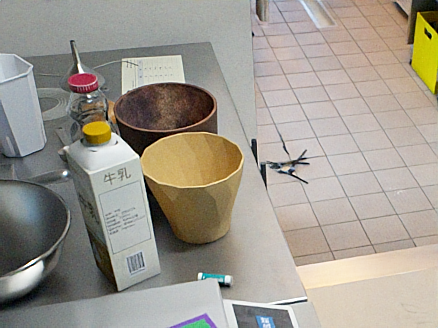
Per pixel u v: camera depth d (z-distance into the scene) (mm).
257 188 1196
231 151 1071
